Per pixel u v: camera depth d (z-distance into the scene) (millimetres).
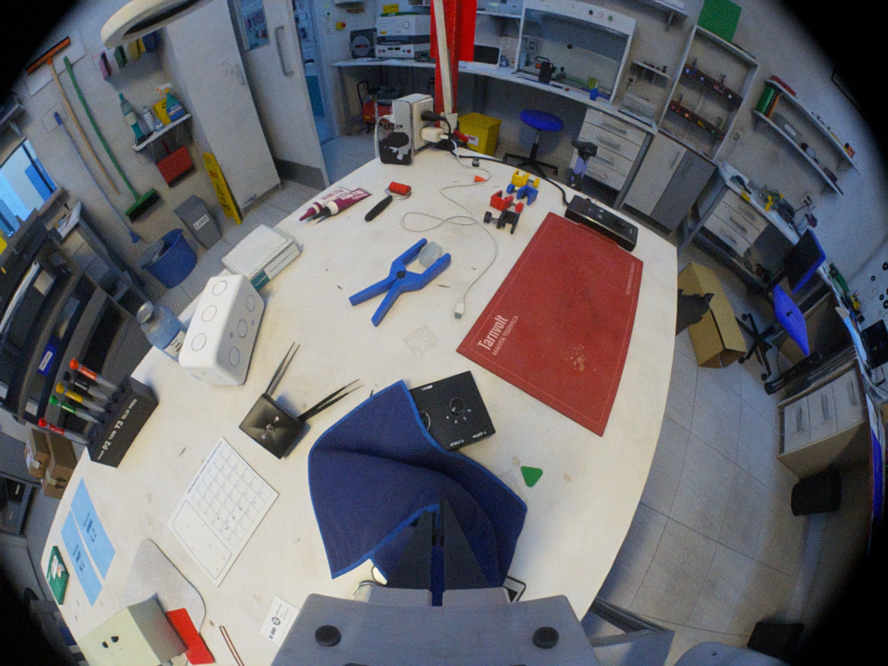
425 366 354
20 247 258
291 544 243
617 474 282
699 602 590
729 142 1058
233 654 154
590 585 218
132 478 249
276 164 1917
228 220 1795
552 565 235
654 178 1522
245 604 197
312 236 475
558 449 302
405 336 375
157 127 916
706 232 1573
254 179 1667
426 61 1520
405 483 168
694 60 764
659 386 338
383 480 189
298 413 320
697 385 1159
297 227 490
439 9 334
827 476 472
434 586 217
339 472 222
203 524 238
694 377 1184
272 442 275
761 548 624
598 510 263
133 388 267
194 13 538
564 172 2141
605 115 1216
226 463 280
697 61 798
